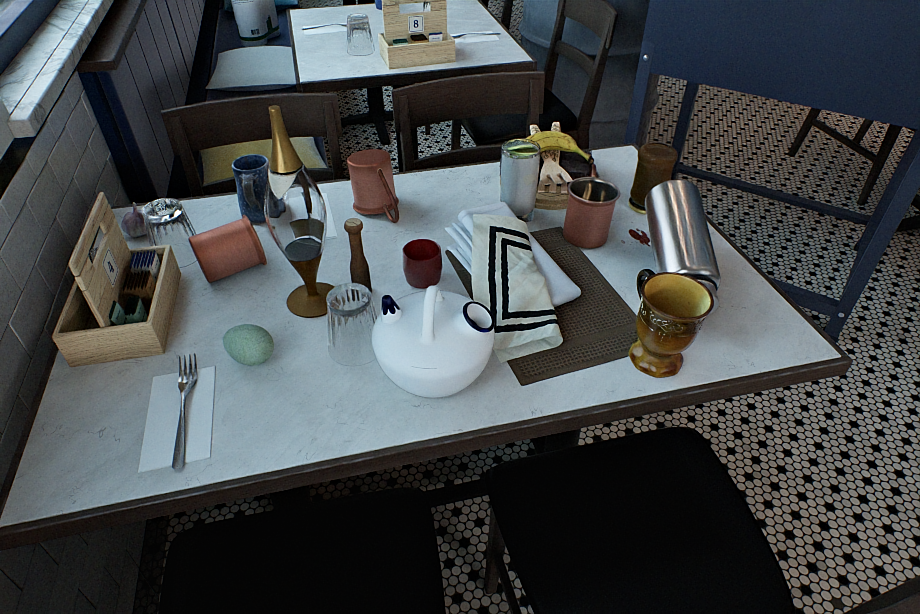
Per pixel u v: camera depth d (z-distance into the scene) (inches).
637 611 36.87
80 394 34.53
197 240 39.99
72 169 51.63
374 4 89.69
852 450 66.80
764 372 35.59
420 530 40.77
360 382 35.07
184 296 40.81
